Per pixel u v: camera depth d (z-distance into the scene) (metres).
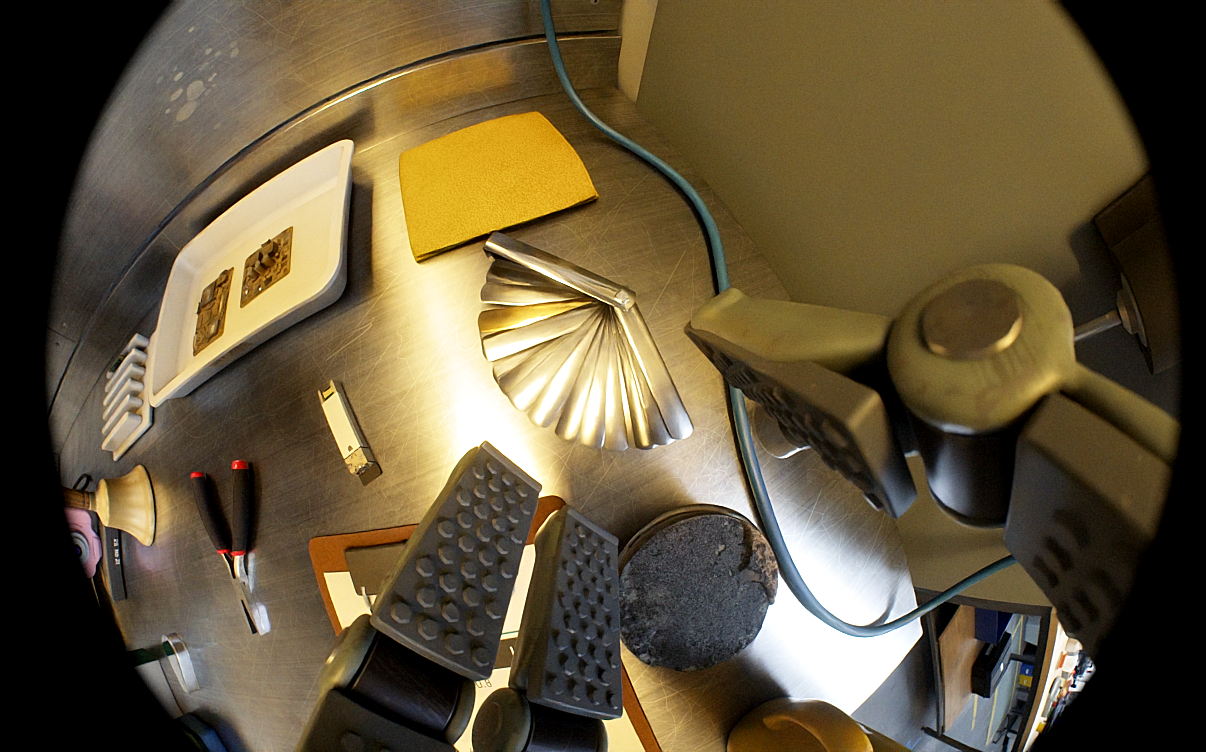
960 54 0.053
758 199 0.246
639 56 0.271
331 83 0.144
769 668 0.128
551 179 0.209
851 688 0.119
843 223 0.182
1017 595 0.075
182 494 0.092
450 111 0.231
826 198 0.185
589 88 0.277
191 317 0.132
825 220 0.195
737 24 0.158
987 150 0.070
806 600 0.139
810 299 0.241
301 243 0.172
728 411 0.179
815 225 0.205
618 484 0.158
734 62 0.185
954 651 0.637
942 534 0.155
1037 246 0.064
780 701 0.112
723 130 0.239
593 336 0.175
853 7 0.084
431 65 0.178
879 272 0.171
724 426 0.175
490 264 0.189
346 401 0.148
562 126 0.245
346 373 0.154
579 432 0.163
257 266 0.148
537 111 0.251
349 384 0.152
